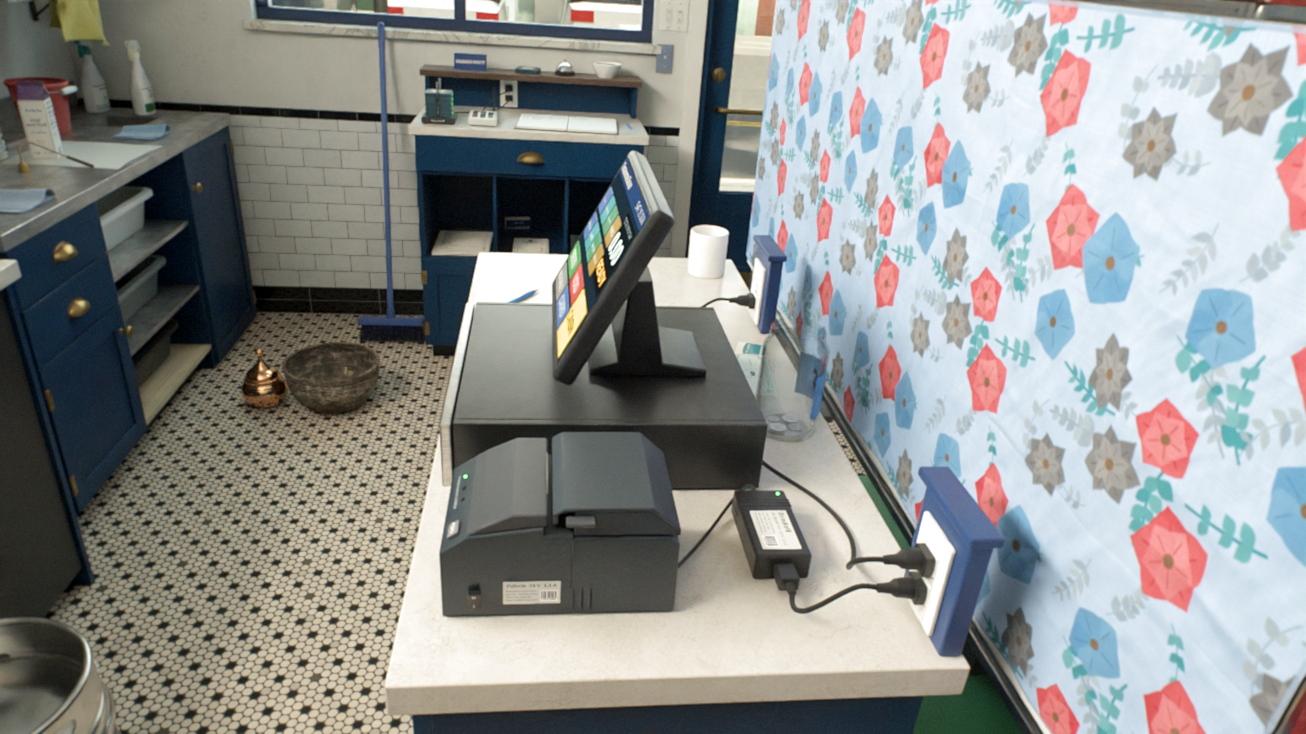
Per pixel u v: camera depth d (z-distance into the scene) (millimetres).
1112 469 774
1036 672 890
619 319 1228
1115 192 783
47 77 2938
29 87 2556
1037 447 897
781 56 1897
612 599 916
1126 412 757
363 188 3694
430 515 1065
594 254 1186
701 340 1346
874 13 1354
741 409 1149
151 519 2510
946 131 1108
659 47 3530
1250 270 633
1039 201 900
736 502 1078
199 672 2014
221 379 3301
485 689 834
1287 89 603
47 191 2280
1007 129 962
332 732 1888
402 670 838
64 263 2274
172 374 3084
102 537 2424
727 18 3600
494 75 3393
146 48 3363
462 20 3494
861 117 1404
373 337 3656
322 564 2382
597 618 921
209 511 2562
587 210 3813
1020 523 926
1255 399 626
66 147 2770
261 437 2948
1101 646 795
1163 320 714
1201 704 671
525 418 1088
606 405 1134
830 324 1543
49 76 3201
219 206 3375
